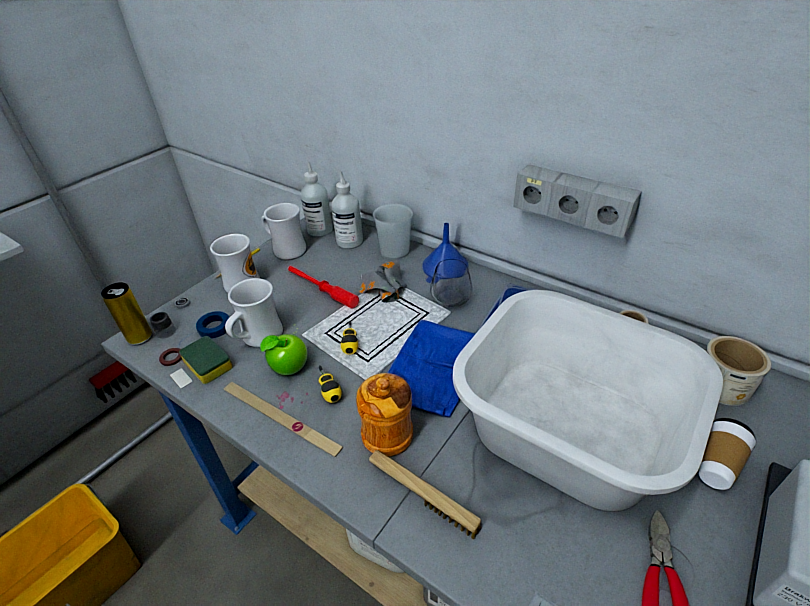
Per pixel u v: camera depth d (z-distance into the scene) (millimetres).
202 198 1894
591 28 820
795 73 704
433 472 809
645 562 693
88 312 1797
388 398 777
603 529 730
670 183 880
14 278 1565
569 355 941
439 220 1248
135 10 1500
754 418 868
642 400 890
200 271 2137
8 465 1760
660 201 907
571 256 1081
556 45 865
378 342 1038
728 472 742
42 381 1751
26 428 1765
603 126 893
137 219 1823
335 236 1367
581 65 859
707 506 751
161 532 1616
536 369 966
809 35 675
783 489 685
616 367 894
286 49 1233
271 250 1325
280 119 1388
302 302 1154
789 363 936
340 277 1223
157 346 1058
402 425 799
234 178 1689
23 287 1595
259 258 1298
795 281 850
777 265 853
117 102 1628
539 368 968
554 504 761
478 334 837
